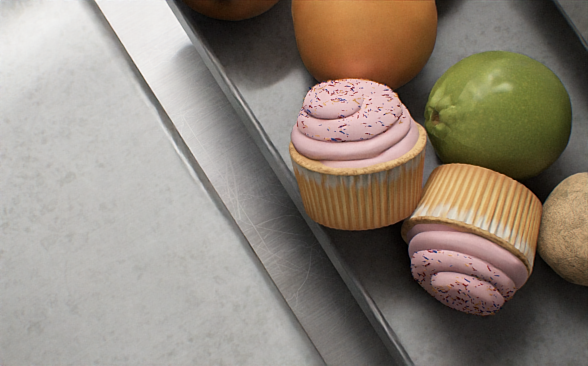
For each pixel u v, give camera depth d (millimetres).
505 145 676
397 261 718
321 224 679
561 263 687
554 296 714
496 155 678
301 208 712
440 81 693
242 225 793
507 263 663
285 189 726
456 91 680
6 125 618
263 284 595
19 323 593
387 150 660
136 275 597
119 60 626
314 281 785
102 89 622
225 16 715
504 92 675
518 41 745
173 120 807
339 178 658
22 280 598
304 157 670
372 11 675
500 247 663
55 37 630
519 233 669
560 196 691
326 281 785
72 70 625
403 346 708
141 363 586
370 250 719
